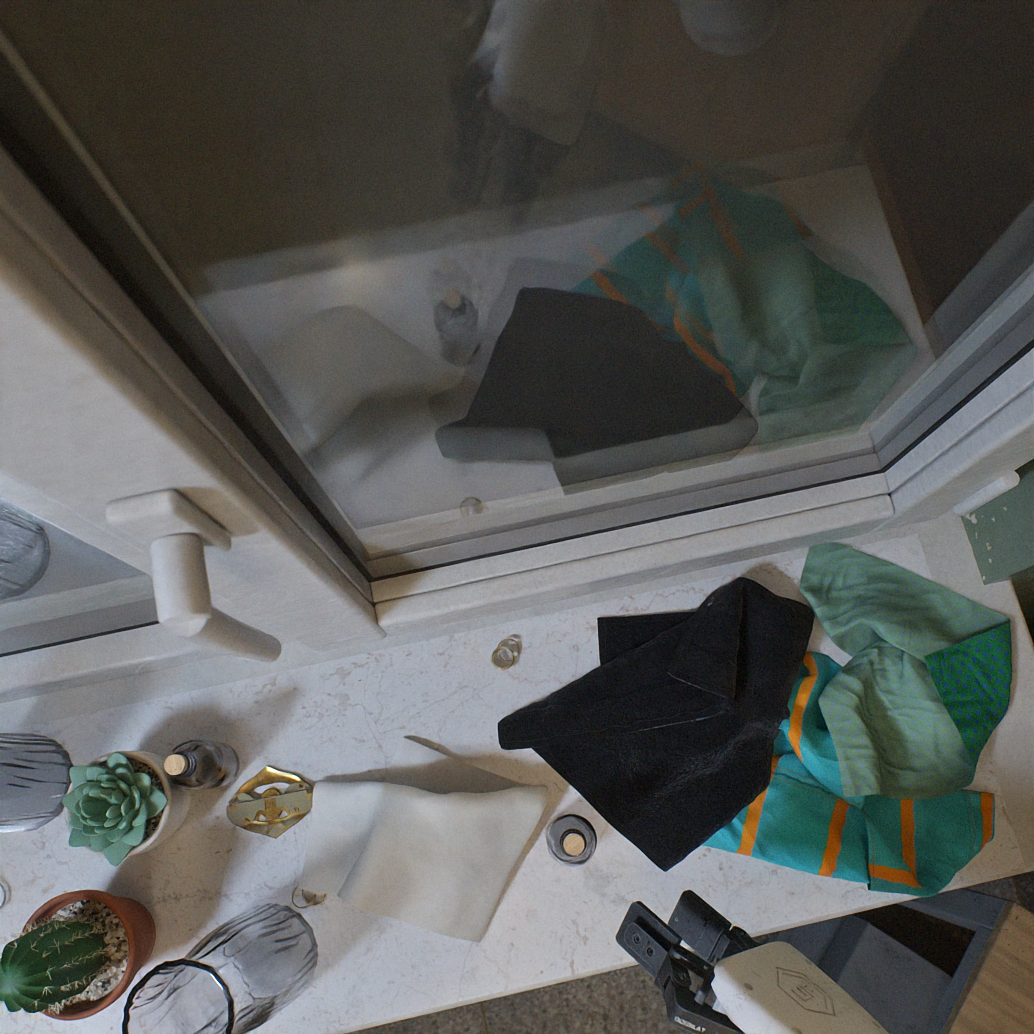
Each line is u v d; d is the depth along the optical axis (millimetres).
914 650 776
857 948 1401
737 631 774
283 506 457
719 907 755
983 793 772
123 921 684
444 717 792
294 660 804
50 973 609
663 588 817
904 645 775
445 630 810
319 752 786
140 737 789
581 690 775
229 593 516
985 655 788
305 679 800
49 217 237
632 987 1622
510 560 721
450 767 775
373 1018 738
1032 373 525
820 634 806
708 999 1617
